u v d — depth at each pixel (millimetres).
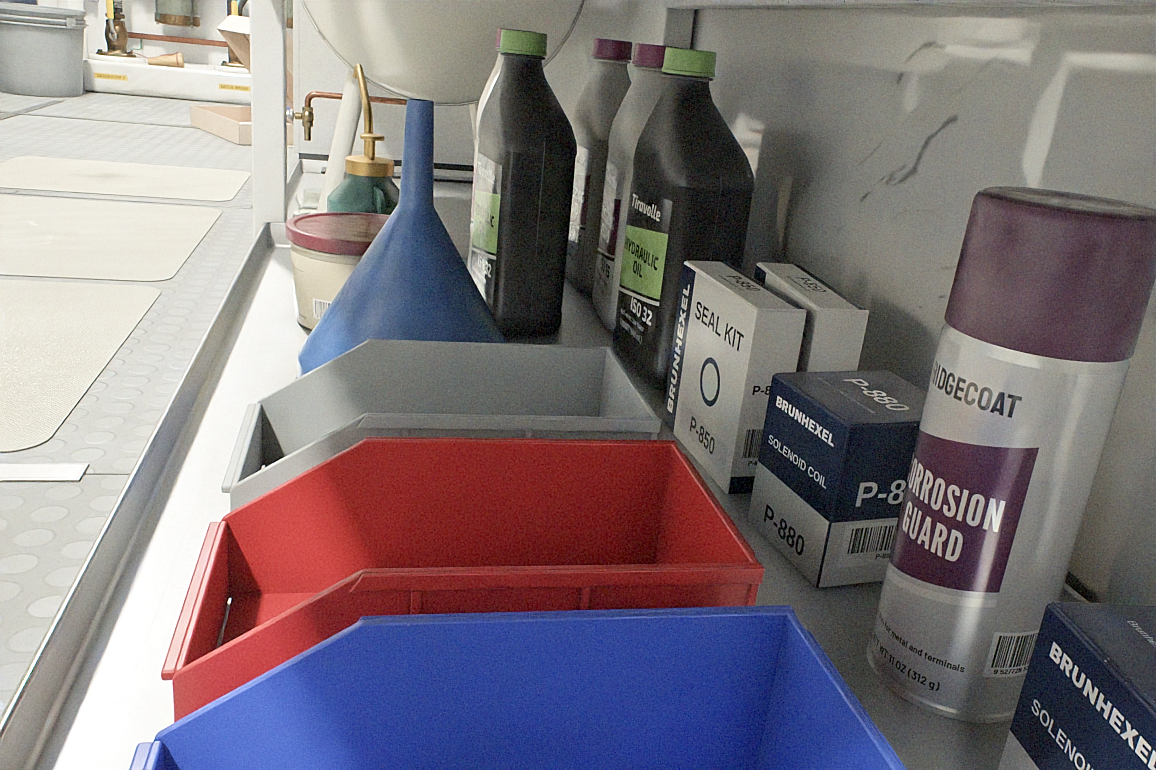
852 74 688
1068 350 334
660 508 436
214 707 279
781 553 499
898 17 630
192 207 1651
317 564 413
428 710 293
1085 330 331
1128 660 282
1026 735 317
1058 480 351
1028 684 317
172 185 1818
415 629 283
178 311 1116
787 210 789
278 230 1005
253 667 309
